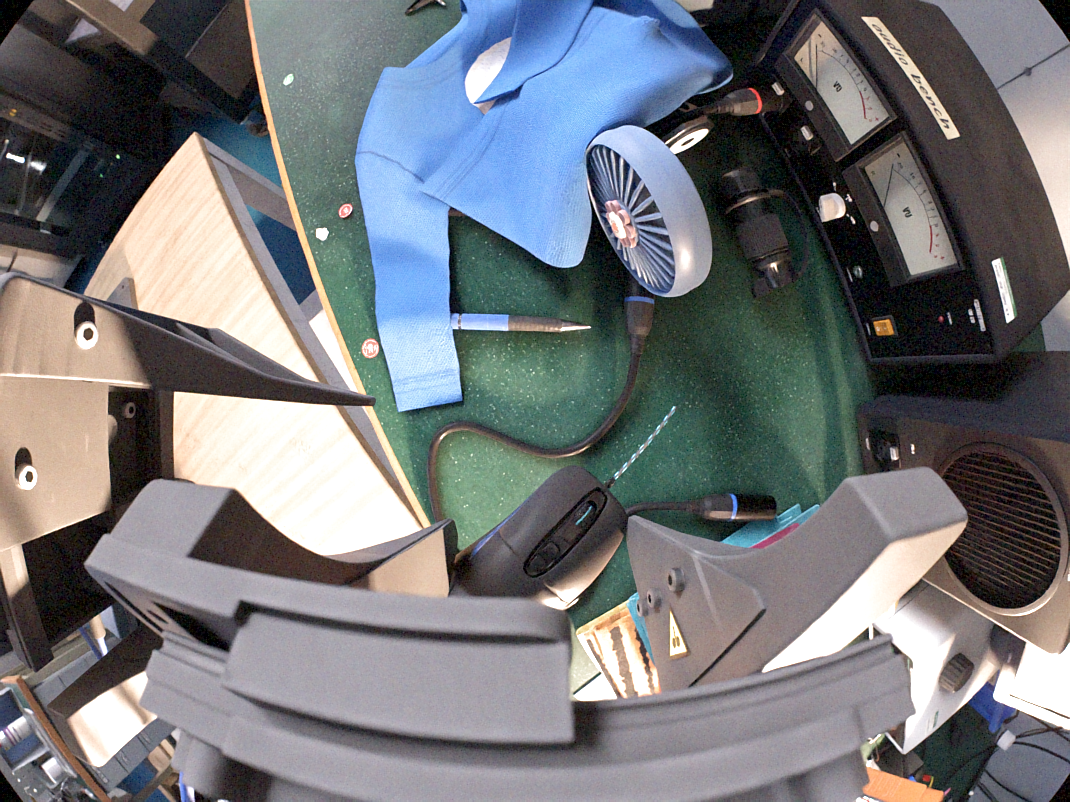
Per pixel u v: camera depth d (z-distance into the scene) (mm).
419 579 103
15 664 458
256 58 246
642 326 237
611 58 187
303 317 350
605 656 256
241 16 707
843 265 224
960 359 147
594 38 200
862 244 196
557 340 256
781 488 257
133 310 78
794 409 253
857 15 104
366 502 312
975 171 108
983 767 273
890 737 219
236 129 933
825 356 249
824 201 198
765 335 250
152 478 107
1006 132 101
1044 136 131
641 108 174
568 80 195
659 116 185
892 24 102
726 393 254
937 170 113
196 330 114
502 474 264
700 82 191
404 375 258
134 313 79
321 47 243
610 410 258
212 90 631
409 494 269
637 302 235
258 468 315
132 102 686
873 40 105
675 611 94
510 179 235
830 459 254
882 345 215
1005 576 109
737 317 250
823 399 251
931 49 101
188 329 103
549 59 222
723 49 231
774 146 237
